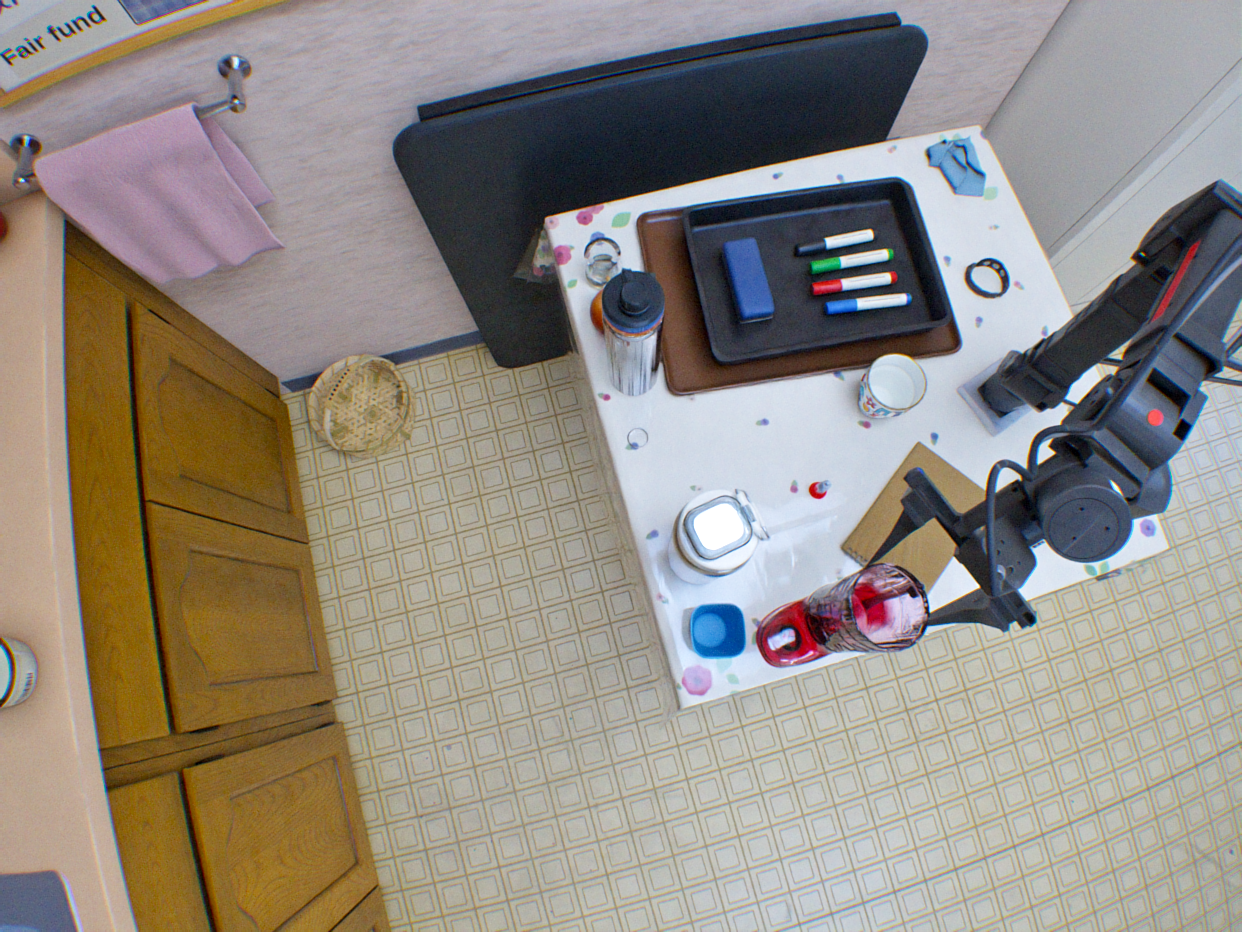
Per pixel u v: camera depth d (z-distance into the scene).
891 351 0.983
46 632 0.715
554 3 0.875
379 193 1.141
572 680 1.585
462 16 0.855
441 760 1.540
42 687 0.701
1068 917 1.456
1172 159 1.040
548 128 1.000
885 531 0.921
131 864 0.732
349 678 1.580
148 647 0.898
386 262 1.338
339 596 1.625
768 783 1.534
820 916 1.464
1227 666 1.593
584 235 1.031
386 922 1.341
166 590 0.976
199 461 1.179
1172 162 1.048
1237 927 1.429
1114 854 1.489
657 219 1.029
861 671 1.594
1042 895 1.470
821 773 1.539
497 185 1.089
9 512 0.748
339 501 1.679
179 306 1.253
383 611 1.618
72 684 0.711
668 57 0.967
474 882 1.477
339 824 1.306
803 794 1.528
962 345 0.994
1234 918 1.436
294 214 1.125
